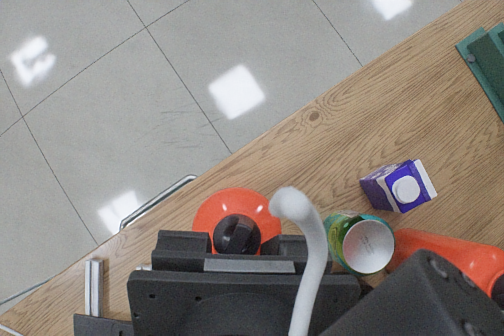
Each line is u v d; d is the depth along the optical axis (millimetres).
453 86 538
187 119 1419
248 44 1446
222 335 142
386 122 530
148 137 1408
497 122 539
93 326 469
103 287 499
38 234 1367
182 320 165
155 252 175
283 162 520
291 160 521
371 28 1473
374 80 533
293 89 1443
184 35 1437
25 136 1386
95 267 480
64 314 494
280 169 519
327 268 187
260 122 1430
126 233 505
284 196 90
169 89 1422
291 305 168
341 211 487
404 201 410
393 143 529
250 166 518
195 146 1414
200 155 1413
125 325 461
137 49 1425
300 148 522
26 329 488
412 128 531
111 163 1397
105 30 1424
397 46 538
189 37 1437
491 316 85
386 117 530
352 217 421
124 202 1391
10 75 1396
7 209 1365
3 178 1371
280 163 520
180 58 1431
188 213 510
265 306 158
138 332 171
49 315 492
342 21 1469
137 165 1401
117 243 504
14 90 1393
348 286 165
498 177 534
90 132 1399
